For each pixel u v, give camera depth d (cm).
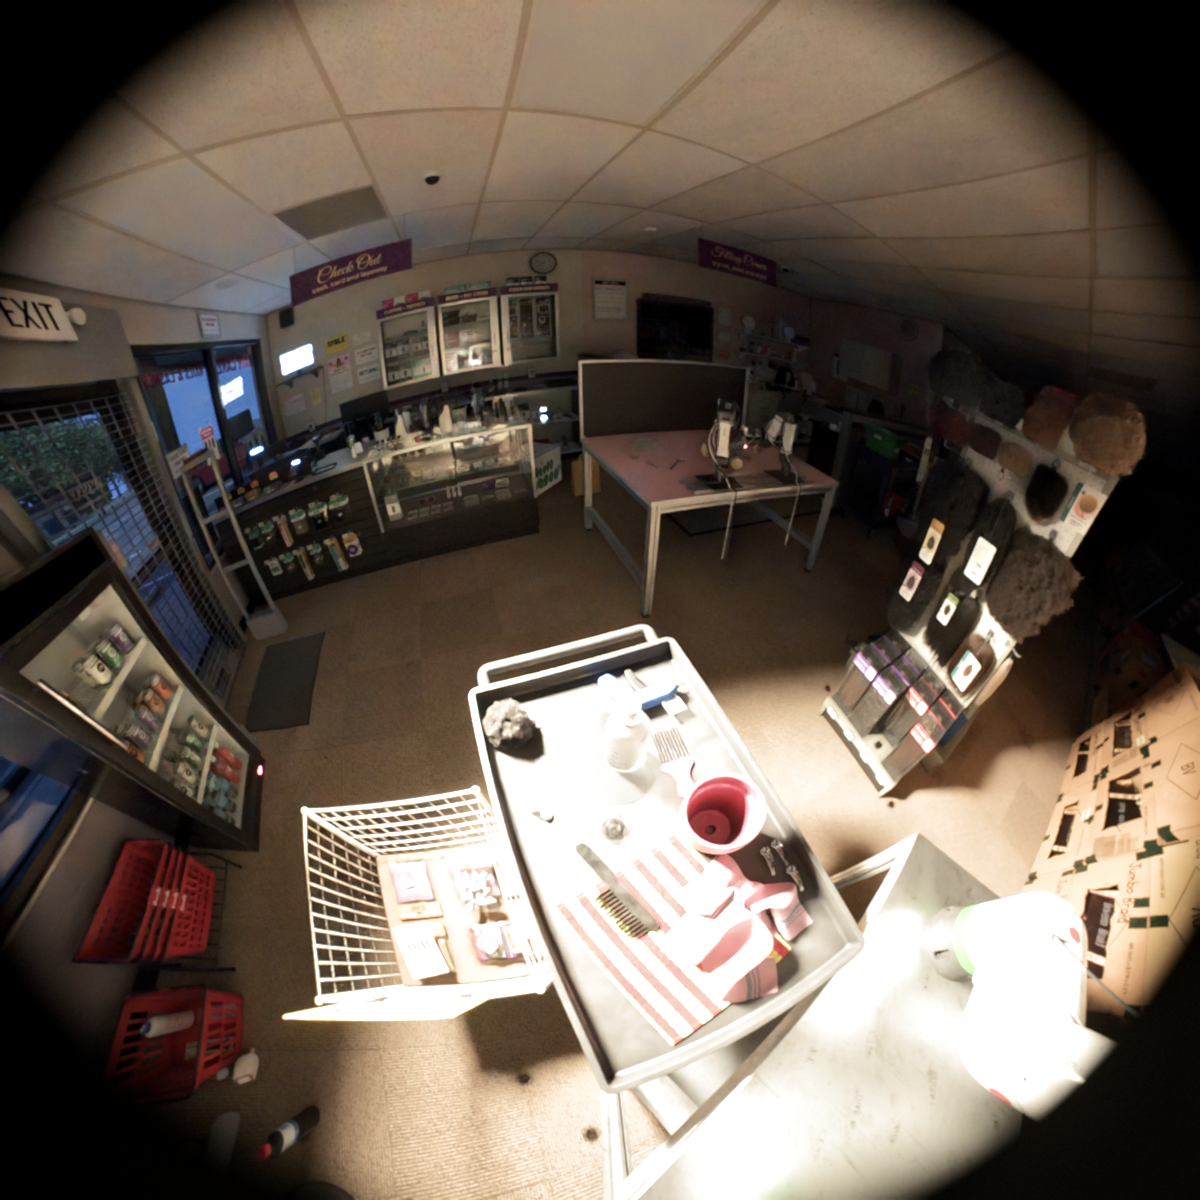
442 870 83.7
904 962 26.9
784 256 232.2
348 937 79.3
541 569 269.5
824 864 105.5
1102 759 60.4
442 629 224.1
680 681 88.6
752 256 212.9
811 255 201.4
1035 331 108.3
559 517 328.1
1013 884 58.4
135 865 46.1
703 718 80.1
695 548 287.2
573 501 351.9
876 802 121.5
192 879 58.2
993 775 105.2
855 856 103.8
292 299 135.8
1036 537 60.7
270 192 55.8
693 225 199.6
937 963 23.5
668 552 283.2
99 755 37.4
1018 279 70.7
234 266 94.9
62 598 33.9
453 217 160.1
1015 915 16.8
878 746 131.5
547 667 201.3
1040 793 82.9
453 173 95.3
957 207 52.2
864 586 247.5
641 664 93.2
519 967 61.1
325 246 133.2
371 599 247.6
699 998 32.0
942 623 113.4
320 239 119.4
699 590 248.1
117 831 49.0
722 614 229.6
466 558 283.3
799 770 144.7
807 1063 18.8
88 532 43.3
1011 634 75.7
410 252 152.7
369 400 344.3
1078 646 153.1
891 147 41.1
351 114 37.6
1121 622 132.4
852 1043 19.1
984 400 63.3
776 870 50.5
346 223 113.6
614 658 90.9
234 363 191.9
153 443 99.1
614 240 273.4
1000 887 60.6
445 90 39.2
